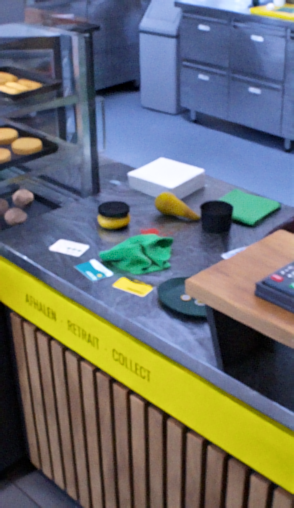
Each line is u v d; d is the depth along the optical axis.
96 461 1.953
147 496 1.834
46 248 1.868
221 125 5.376
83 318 1.733
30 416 2.159
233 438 1.476
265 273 1.335
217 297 1.274
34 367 2.017
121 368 1.691
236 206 2.036
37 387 2.050
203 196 2.124
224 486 1.579
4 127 2.245
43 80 2.070
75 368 1.847
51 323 1.857
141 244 1.793
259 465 1.445
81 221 1.997
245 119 4.953
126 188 2.181
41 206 2.235
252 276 1.327
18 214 2.092
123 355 1.664
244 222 1.959
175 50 5.324
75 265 1.791
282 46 4.509
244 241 1.883
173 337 1.525
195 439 1.573
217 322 1.355
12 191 2.305
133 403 1.704
